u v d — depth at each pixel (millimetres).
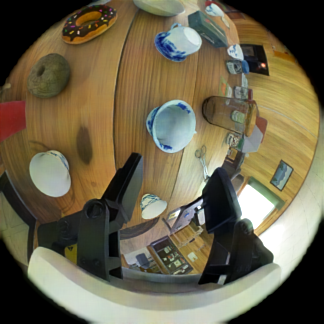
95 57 78
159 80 154
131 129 181
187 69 161
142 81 142
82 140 142
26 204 428
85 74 89
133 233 1920
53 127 100
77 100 106
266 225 1192
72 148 137
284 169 946
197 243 3184
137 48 98
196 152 312
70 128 120
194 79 183
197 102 223
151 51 111
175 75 160
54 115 92
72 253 352
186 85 184
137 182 66
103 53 80
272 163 1242
